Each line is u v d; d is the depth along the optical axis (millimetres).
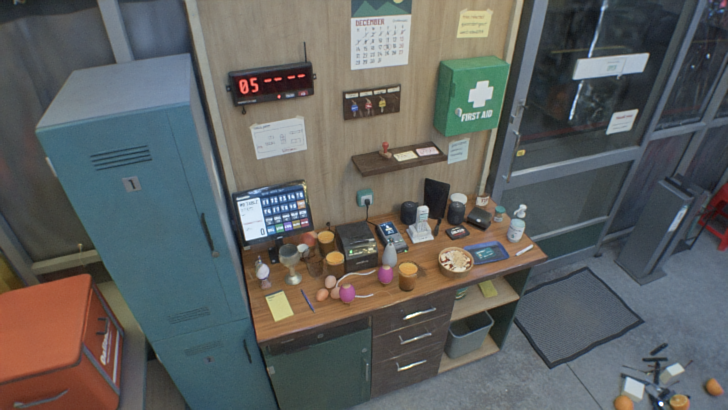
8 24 1146
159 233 1198
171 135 1038
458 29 1605
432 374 2193
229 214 1774
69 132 940
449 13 1552
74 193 1033
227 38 1339
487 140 2004
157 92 1068
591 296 2764
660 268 2904
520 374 2326
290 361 1664
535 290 2811
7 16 1130
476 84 1653
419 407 2183
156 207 1144
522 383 2281
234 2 1279
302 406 1926
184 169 1107
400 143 1849
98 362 1226
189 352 1555
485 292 2058
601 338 2492
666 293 2777
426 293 1673
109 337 1368
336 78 1559
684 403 2049
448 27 1586
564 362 2368
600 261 3040
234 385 1790
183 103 1013
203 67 1340
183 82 1121
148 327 1407
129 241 1178
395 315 1720
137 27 1288
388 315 1702
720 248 3099
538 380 2293
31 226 1558
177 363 1573
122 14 1247
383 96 1662
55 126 929
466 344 2238
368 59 1556
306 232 1729
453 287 1707
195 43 1286
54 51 1250
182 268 1305
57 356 1094
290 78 1462
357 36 1487
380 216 2063
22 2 1129
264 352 1602
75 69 1305
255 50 1394
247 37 1359
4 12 1120
